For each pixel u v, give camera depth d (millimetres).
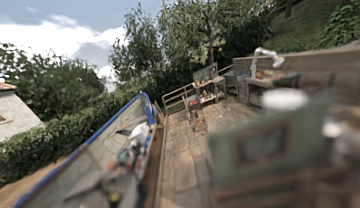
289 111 941
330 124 1191
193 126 3658
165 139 3632
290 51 3958
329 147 1209
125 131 3571
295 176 966
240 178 1160
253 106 3313
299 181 984
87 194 2116
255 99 3050
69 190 1964
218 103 4287
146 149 2216
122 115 3691
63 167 1645
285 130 989
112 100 6307
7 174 7365
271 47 6199
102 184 2160
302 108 935
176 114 4997
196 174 2229
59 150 7094
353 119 1568
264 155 1076
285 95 1078
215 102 4339
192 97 4478
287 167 1117
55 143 7192
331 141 1185
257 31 6797
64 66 18127
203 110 4294
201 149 2705
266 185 1001
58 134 7140
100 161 2564
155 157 3043
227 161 1104
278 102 1058
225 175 1165
